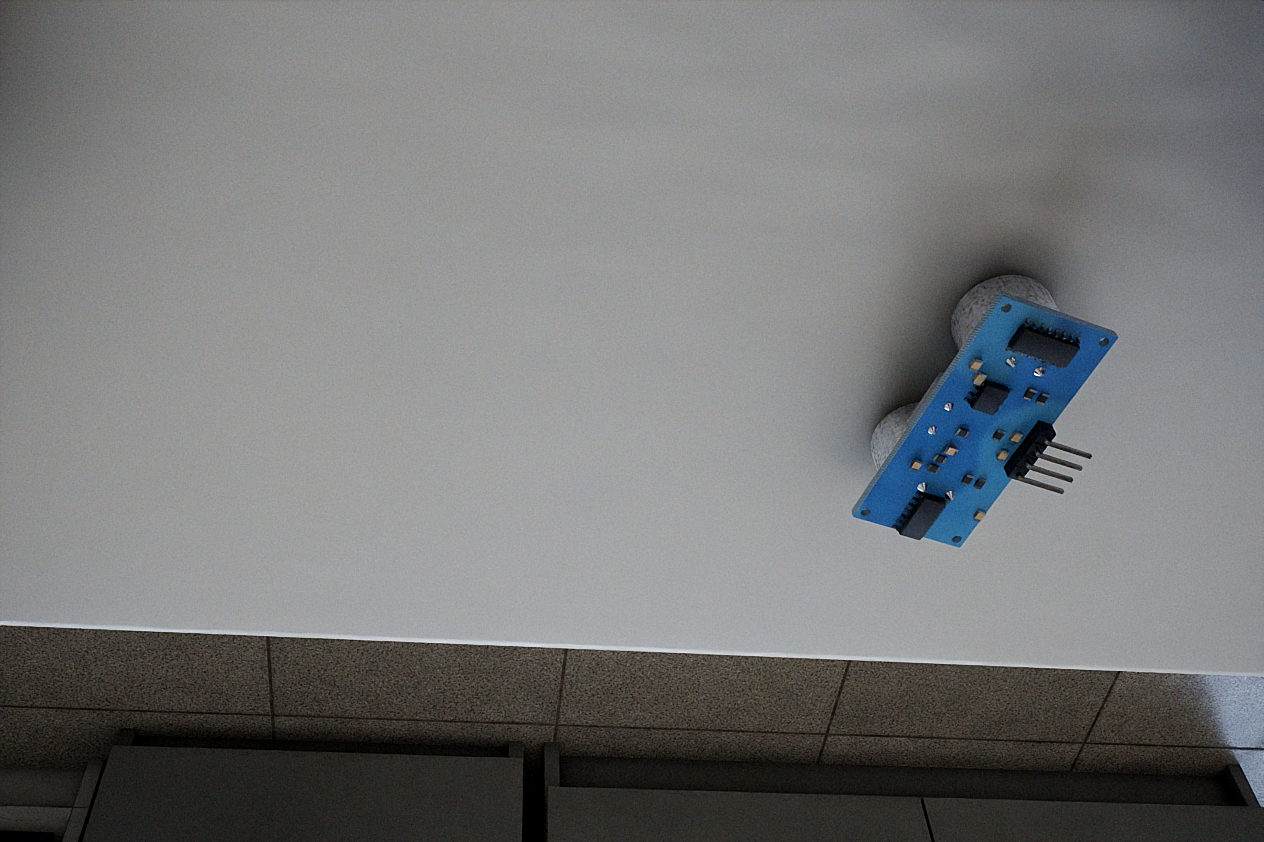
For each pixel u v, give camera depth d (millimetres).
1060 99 194
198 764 1567
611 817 1579
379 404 219
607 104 190
